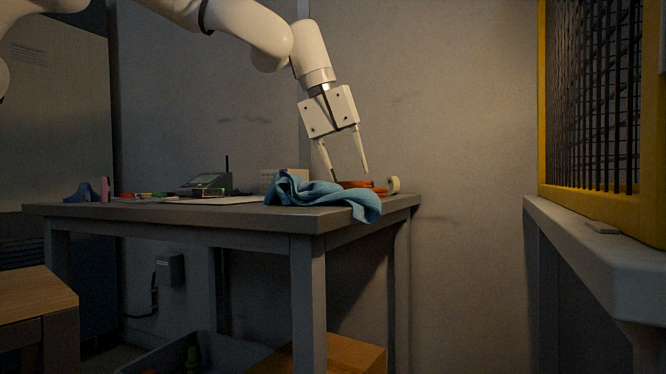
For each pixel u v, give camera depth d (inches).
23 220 52.58
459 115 36.30
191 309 58.06
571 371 32.24
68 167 57.86
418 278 39.05
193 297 57.70
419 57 38.10
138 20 62.36
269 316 49.82
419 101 38.29
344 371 30.46
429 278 38.44
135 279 65.60
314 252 18.63
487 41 34.71
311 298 18.49
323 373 19.51
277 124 47.90
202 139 55.29
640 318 6.15
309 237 18.40
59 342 18.28
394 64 39.52
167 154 59.69
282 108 47.40
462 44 35.88
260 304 50.56
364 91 41.44
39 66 54.48
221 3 21.28
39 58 54.49
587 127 30.98
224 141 52.93
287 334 48.35
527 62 33.07
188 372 43.20
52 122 55.89
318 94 26.14
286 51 22.91
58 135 56.61
